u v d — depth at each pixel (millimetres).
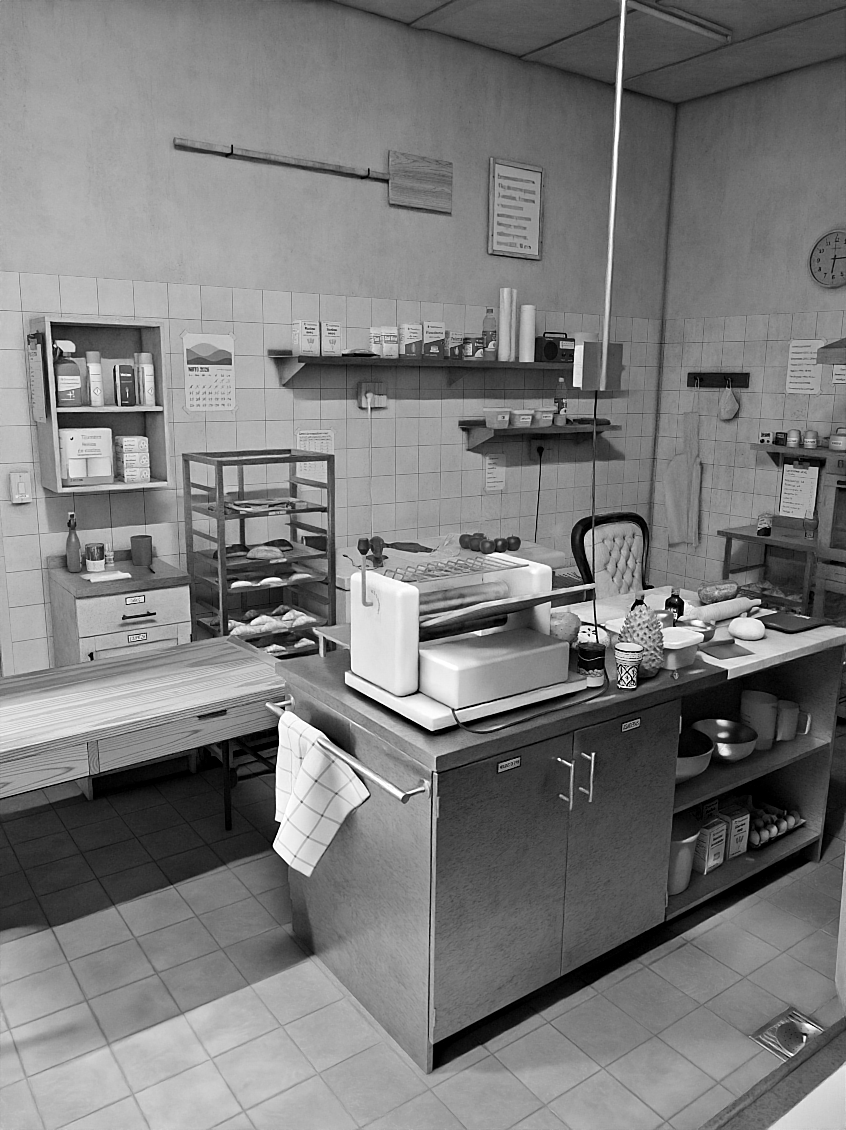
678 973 2569
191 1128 2014
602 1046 2283
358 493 4542
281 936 2717
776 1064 2226
